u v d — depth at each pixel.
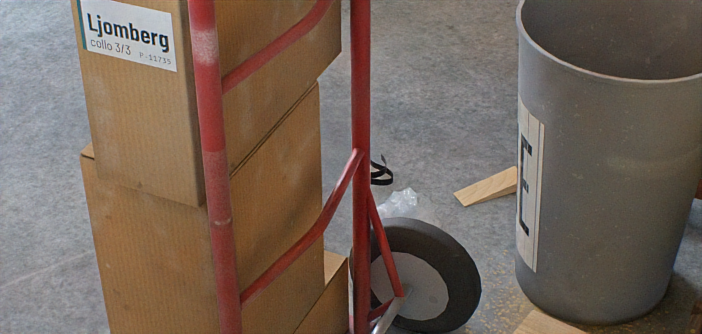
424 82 2.390
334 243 2.001
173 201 1.348
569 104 1.607
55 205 2.081
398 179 2.139
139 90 1.231
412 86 2.378
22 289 1.909
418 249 1.718
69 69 2.432
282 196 1.478
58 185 2.126
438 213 2.063
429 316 1.781
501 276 1.936
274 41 1.263
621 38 1.835
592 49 1.847
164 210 1.363
